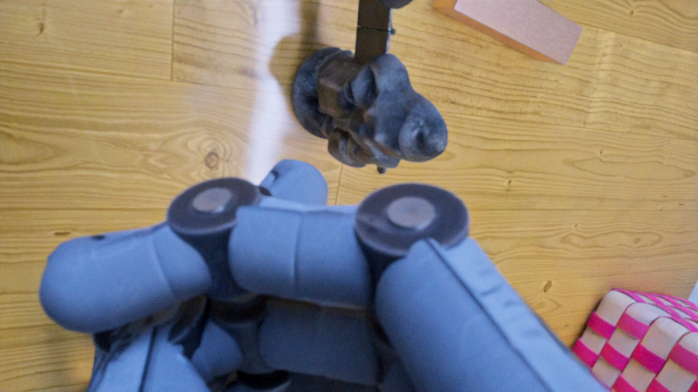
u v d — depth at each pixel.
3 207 0.223
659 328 0.402
